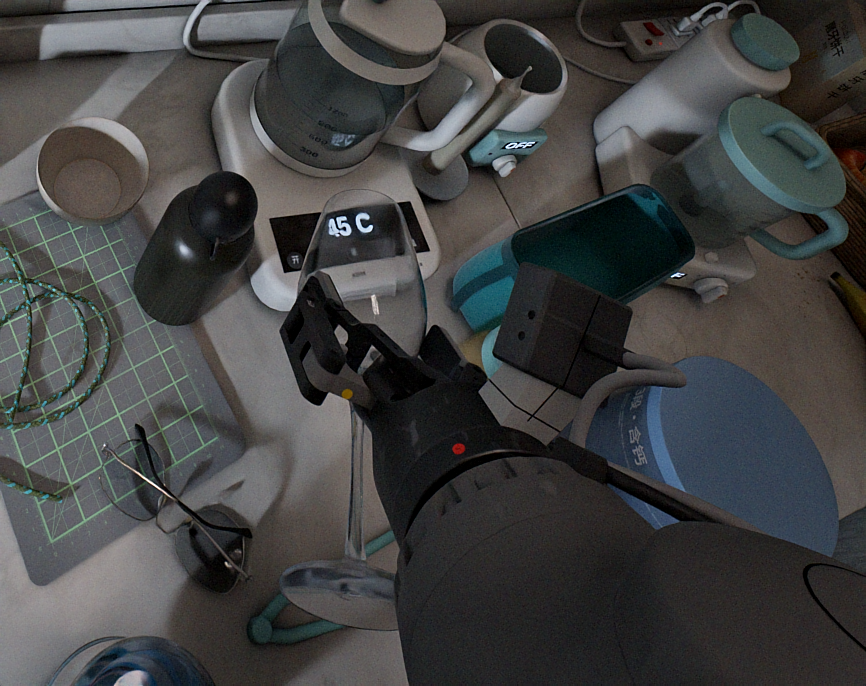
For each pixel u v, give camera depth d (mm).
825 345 810
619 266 770
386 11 617
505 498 254
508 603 220
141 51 818
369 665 530
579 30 1020
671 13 1123
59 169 697
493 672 206
